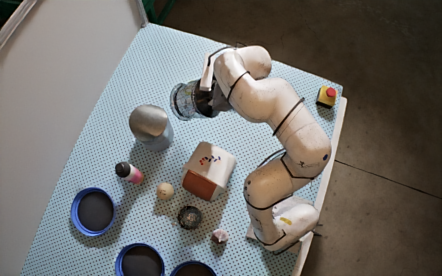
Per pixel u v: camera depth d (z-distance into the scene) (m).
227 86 0.509
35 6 0.568
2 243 0.711
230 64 0.499
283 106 0.471
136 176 0.861
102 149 0.988
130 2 0.990
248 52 0.522
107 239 0.889
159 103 1.045
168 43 1.132
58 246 0.875
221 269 0.864
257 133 1.009
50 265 0.852
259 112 0.472
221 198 0.937
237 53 0.519
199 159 0.855
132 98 1.052
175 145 0.994
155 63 1.101
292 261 0.870
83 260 0.863
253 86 0.472
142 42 1.135
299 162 0.454
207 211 0.923
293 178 0.503
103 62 0.987
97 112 1.034
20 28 0.553
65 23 0.702
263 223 0.542
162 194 0.882
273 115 0.481
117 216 0.914
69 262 0.859
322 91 1.006
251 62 0.518
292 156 0.463
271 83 0.485
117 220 0.910
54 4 0.627
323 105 1.031
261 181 0.503
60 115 0.846
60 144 0.899
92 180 0.952
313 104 1.047
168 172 0.964
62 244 0.878
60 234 0.889
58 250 0.871
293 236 0.622
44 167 0.844
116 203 0.928
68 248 0.874
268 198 0.501
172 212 0.922
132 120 0.858
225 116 1.029
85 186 0.945
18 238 0.788
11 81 0.588
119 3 0.923
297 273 0.860
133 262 0.862
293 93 0.488
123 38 1.057
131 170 0.801
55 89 0.775
